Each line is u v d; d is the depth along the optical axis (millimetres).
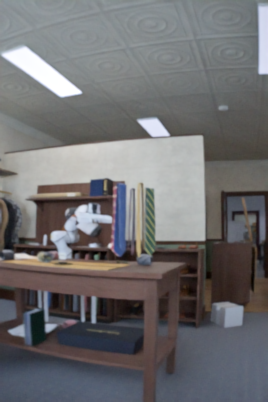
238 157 6877
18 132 4819
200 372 1928
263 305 3988
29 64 2930
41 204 4121
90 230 2106
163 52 2824
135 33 2501
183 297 3171
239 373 1849
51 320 3302
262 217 12218
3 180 4465
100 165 4016
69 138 5691
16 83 3408
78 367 2014
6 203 3836
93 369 1994
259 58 2751
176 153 3744
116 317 3359
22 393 1506
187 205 3633
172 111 4385
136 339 1711
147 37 2564
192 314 3354
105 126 5064
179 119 4701
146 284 1511
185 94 3791
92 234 2116
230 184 7263
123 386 1725
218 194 7320
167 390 1662
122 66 3123
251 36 2409
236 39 2495
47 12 2127
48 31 2412
